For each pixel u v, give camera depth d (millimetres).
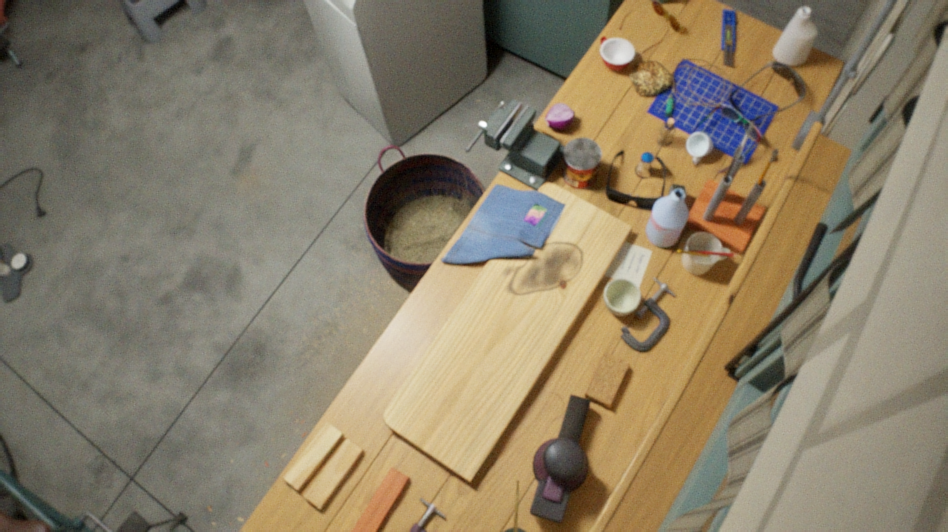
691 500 1108
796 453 418
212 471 2467
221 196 2905
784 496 382
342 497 1554
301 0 3297
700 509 742
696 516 696
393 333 1695
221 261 2788
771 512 398
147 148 3032
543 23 2696
